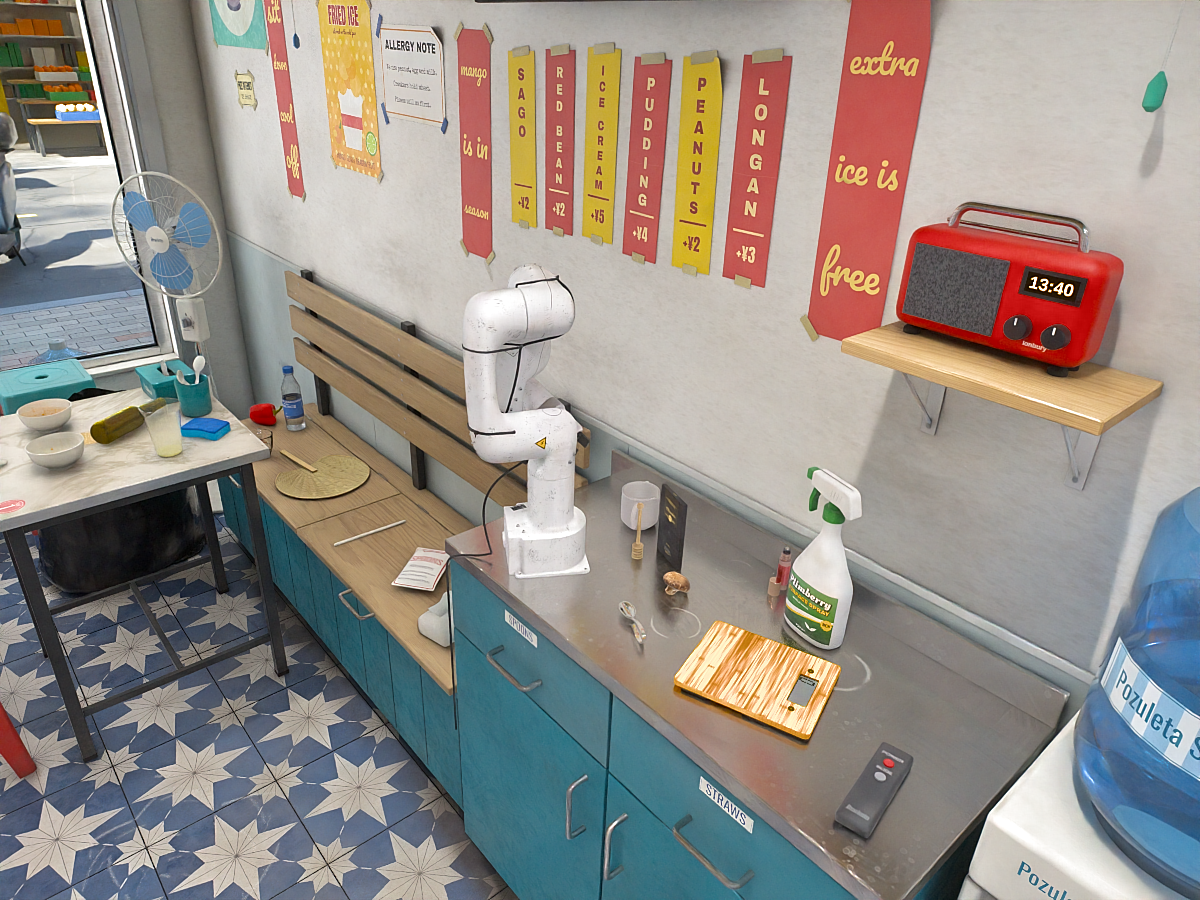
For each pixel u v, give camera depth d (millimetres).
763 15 1194
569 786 1313
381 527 2265
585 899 1456
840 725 1115
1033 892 868
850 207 1169
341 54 2183
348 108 2234
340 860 1854
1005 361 974
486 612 1449
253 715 2236
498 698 1507
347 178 2356
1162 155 875
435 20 1819
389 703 2109
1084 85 912
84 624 2551
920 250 1002
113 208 2819
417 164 2042
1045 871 851
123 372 3239
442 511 2366
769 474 1425
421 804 1995
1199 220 866
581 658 1236
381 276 2359
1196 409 914
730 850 1082
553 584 1382
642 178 1465
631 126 1451
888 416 1214
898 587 1279
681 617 1313
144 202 2776
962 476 1150
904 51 1051
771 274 1307
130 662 2406
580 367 1755
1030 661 1144
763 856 1032
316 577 2301
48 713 2218
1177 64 845
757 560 1466
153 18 2888
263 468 2562
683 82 1337
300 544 2334
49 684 2315
